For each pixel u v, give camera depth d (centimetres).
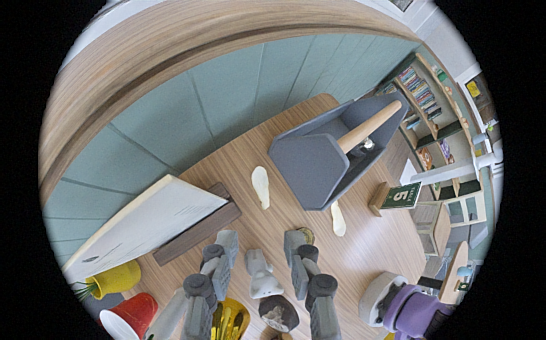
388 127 23.5
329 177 15.2
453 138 99.1
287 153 21.1
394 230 29.9
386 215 30.4
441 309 7.8
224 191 21.3
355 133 14.4
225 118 28.7
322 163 15.1
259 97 29.9
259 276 14.9
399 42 44.8
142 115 14.0
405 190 24.3
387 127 23.7
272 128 30.2
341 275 25.1
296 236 9.3
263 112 37.6
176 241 18.2
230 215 20.7
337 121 33.1
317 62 29.8
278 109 42.0
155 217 5.9
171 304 14.1
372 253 27.4
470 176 88.0
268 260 23.9
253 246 24.2
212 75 17.0
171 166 29.6
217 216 20.3
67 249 12.1
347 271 25.5
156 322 9.4
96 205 16.5
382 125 24.5
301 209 27.2
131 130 14.2
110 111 9.7
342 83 57.0
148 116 14.9
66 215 10.0
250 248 24.0
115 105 9.8
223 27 7.8
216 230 19.8
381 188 30.0
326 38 22.4
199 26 6.6
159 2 7.0
